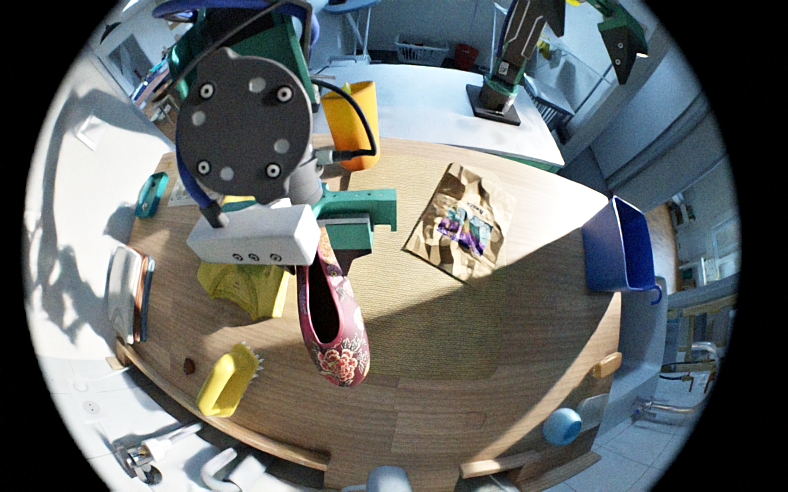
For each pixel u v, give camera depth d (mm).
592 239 289
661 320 308
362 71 513
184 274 311
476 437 240
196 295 301
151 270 305
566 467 175
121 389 167
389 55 1878
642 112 663
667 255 1216
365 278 307
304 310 224
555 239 324
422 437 245
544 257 315
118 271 254
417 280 306
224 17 53
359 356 212
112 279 244
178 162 71
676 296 555
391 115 454
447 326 288
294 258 111
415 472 225
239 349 246
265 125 70
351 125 257
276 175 85
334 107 228
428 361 276
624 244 285
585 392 241
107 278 255
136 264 259
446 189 342
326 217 175
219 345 280
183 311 292
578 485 107
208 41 69
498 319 289
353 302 238
